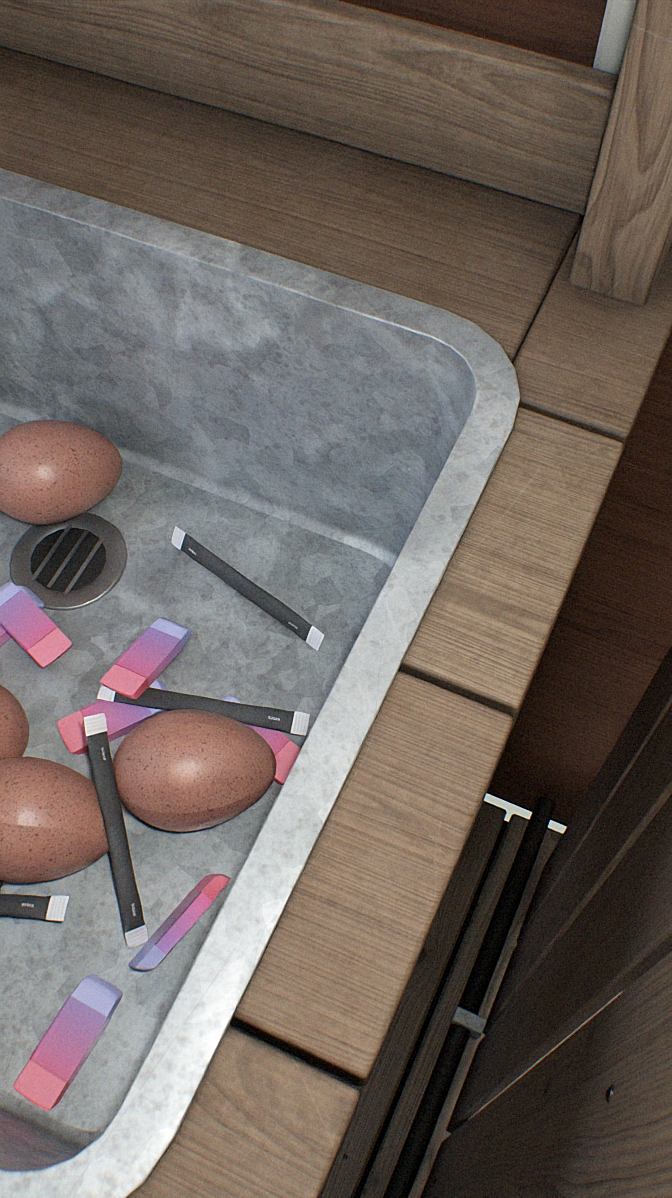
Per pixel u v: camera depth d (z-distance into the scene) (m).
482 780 0.393
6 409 0.688
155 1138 0.331
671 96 0.422
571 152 0.514
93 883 0.538
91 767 0.568
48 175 0.558
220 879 0.518
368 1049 0.347
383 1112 1.119
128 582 0.625
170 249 0.525
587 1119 0.383
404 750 0.398
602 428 0.475
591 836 0.795
